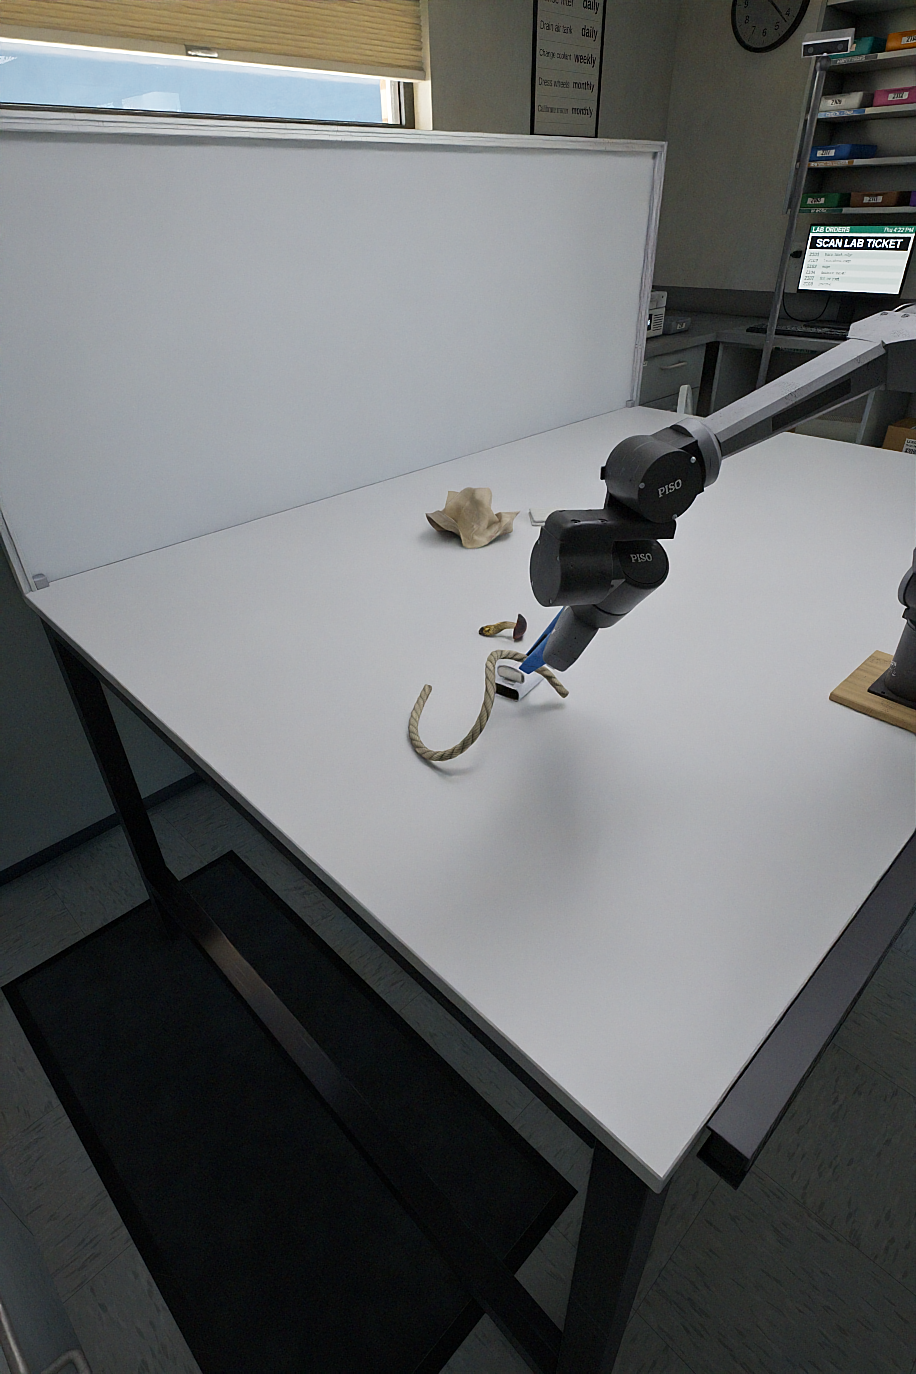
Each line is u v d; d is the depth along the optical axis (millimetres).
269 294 1252
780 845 668
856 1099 1303
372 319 1409
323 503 1469
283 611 1080
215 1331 1052
